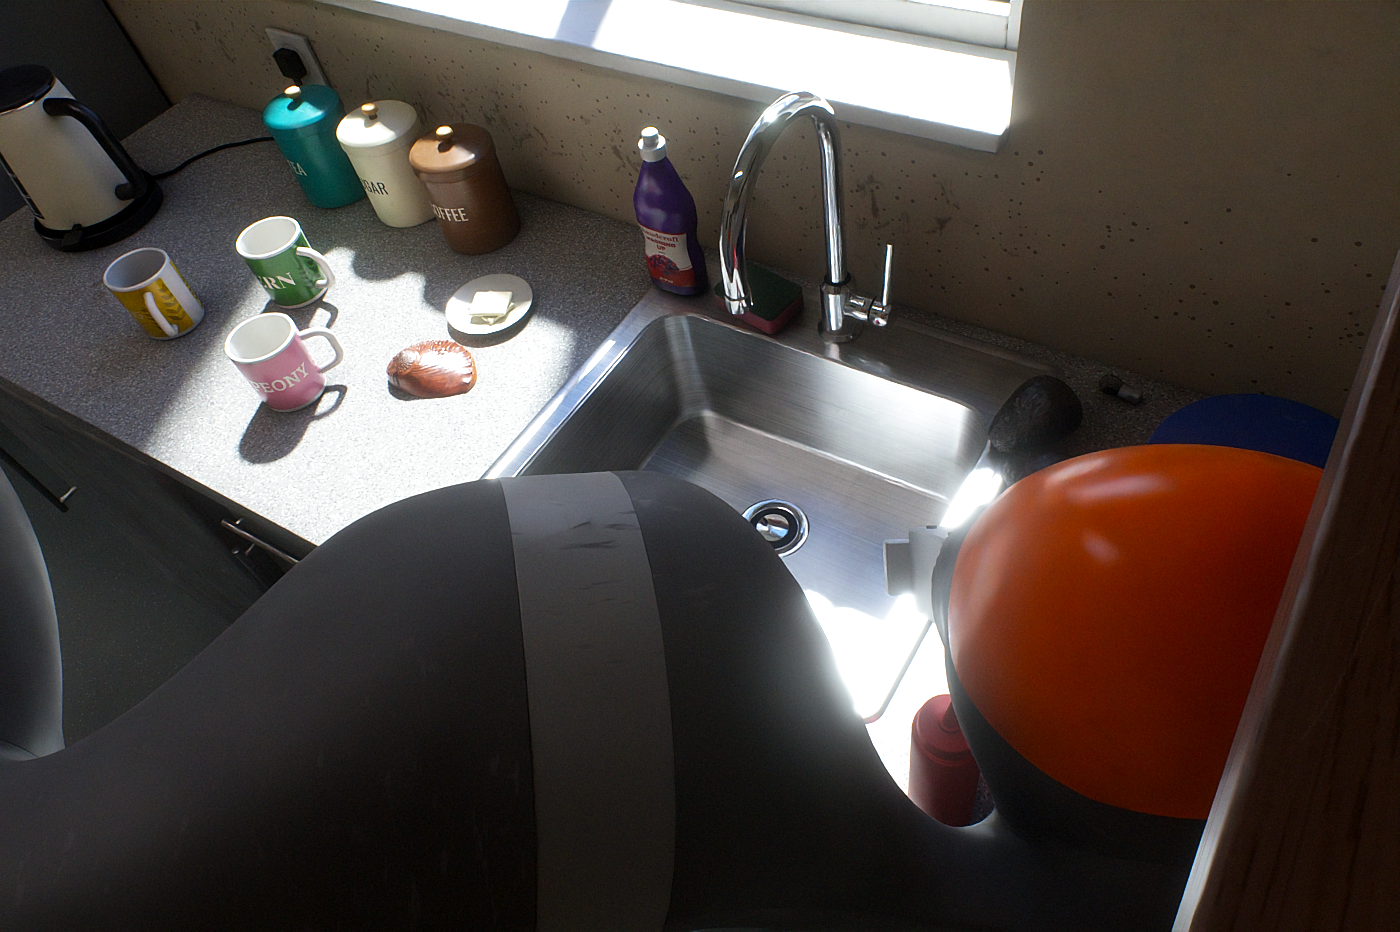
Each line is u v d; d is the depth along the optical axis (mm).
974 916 293
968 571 348
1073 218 1023
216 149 1646
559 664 237
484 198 1336
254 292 1406
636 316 1273
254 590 1580
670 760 240
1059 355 1145
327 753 220
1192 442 940
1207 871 143
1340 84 804
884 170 1105
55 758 226
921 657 934
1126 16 851
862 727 287
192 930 205
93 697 2086
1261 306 985
